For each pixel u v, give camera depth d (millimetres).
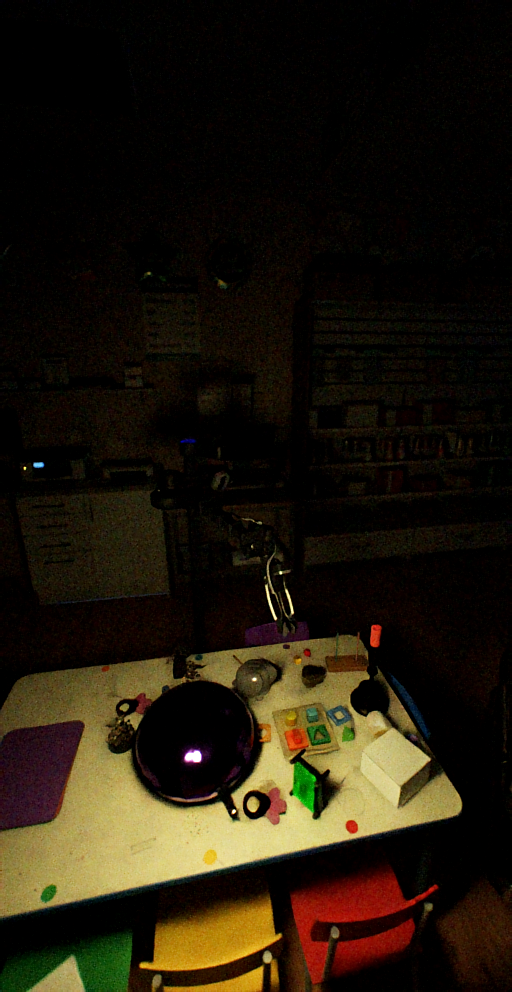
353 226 3153
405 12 1169
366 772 1160
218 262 3037
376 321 3381
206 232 2981
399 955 1007
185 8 1532
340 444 3644
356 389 3522
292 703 1419
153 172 2814
